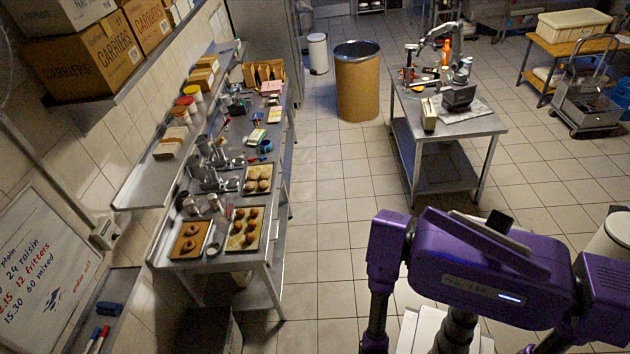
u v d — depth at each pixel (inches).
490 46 218.35
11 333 44.39
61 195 54.79
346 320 97.29
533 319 44.57
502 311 46.25
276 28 158.15
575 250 104.66
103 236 60.88
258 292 97.36
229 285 100.28
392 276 51.05
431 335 81.30
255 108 126.95
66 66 49.83
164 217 84.82
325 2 294.49
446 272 45.54
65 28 47.98
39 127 51.90
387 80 201.63
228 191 93.57
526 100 168.05
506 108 165.11
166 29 72.70
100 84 52.01
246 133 114.86
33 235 48.78
